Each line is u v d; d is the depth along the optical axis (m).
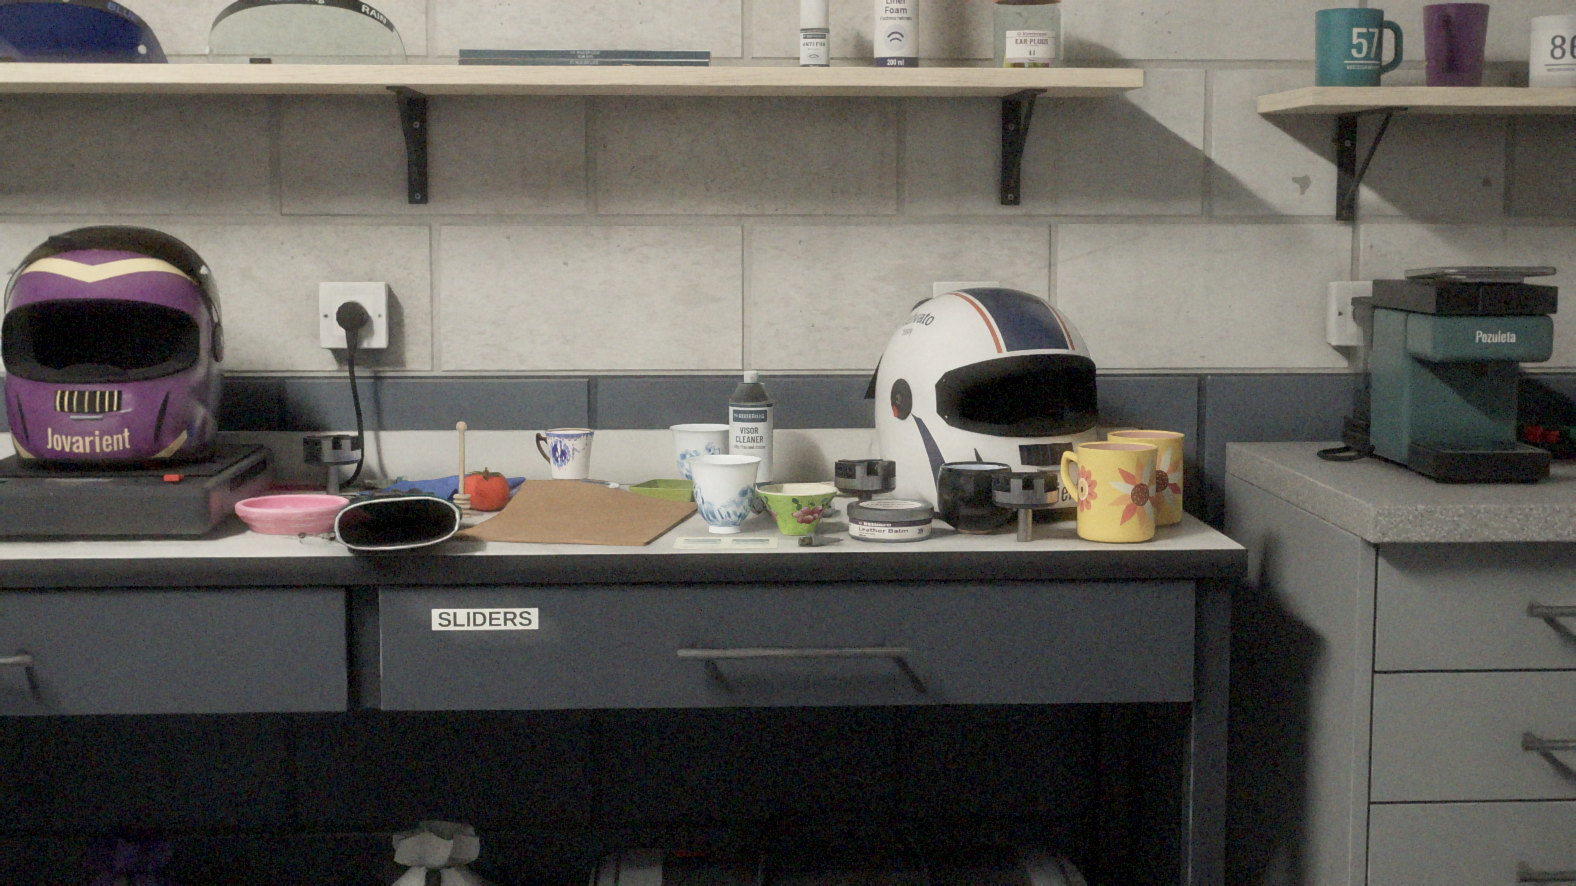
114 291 2.372
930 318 2.478
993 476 2.308
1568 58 2.594
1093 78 2.527
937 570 2.254
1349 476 2.471
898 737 2.856
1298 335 2.823
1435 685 2.300
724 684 2.263
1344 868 2.332
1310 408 2.835
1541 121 2.809
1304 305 2.819
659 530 2.359
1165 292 2.807
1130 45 2.768
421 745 2.819
